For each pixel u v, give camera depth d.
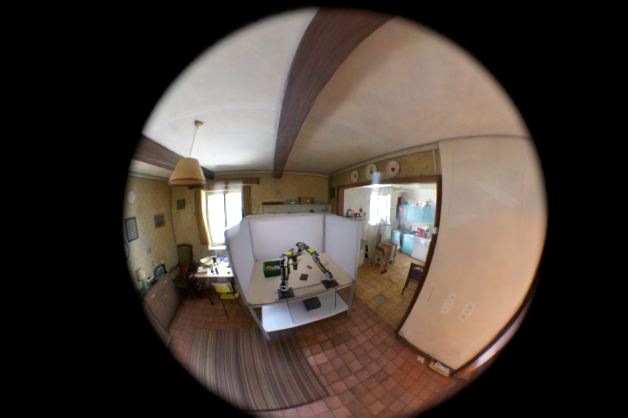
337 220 1.904
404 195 4.528
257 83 0.282
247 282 1.126
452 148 0.634
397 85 0.327
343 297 2.160
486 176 0.412
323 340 1.169
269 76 0.263
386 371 0.587
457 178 0.663
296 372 0.600
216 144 0.736
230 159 1.244
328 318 1.611
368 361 0.793
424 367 0.444
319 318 1.410
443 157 0.740
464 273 0.596
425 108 0.427
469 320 0.387
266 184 2.238
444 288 0.747
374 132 0.903
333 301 1.799
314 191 2.806
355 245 1.510
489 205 0.423
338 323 1.508
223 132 0.604
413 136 0.818
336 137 1.063
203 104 0.208
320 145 1.260
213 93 0.186
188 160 0.344
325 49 0.119
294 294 1.175
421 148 0.941
